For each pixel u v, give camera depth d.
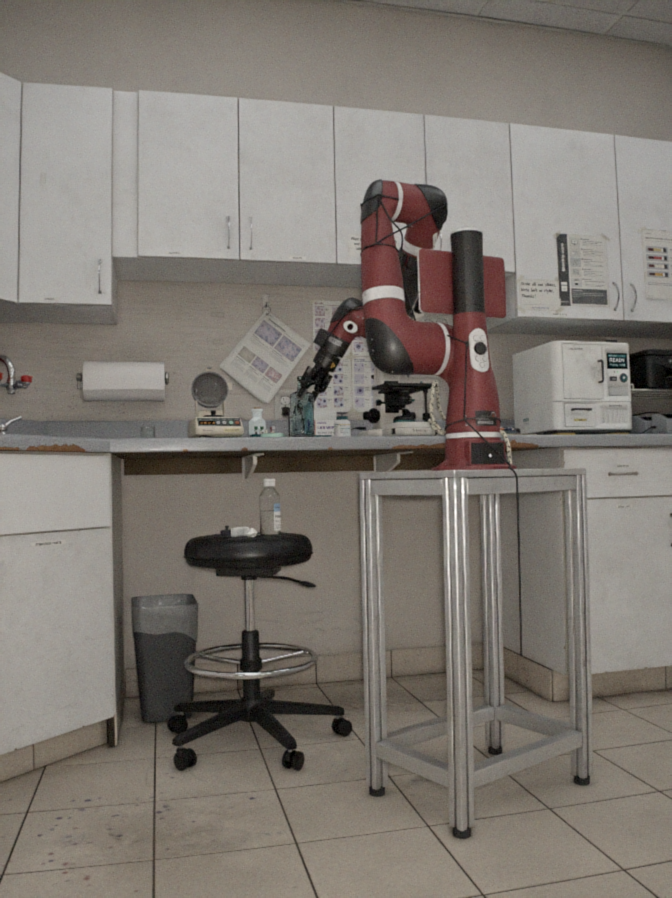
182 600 2.703
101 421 2.734
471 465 1.806
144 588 2.762
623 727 2.275
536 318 2.830
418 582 2.997
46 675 1.952
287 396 2.908
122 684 2.569
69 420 2.728
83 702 2.048
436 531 3.023
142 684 2.426
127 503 2.761
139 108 2.510
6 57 2.728
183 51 2.877
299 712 2.245
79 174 2.457
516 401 2.913
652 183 2.946
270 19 2.961
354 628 2.931
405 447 2.344
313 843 1.594
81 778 1.967
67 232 2.441
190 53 2.883
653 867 1.442
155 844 1.598
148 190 2.505
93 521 2.107
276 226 2.598
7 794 1.861
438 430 2.451
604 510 2.515
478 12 3.109
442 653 2.998
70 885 1.426
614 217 2.899
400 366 1.872
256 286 2.903
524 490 1.756
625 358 2.711
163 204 2.515
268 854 1.549
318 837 1.621
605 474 2.522
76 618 2.042
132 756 2.130
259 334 2.877
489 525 2.106
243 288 2.891
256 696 2.219
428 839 1.600
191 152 2.543
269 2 2.963
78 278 2.443
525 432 2.847
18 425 2.587
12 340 2.695
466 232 1.874
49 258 2.425
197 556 2.115
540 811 1.718
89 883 1.434
